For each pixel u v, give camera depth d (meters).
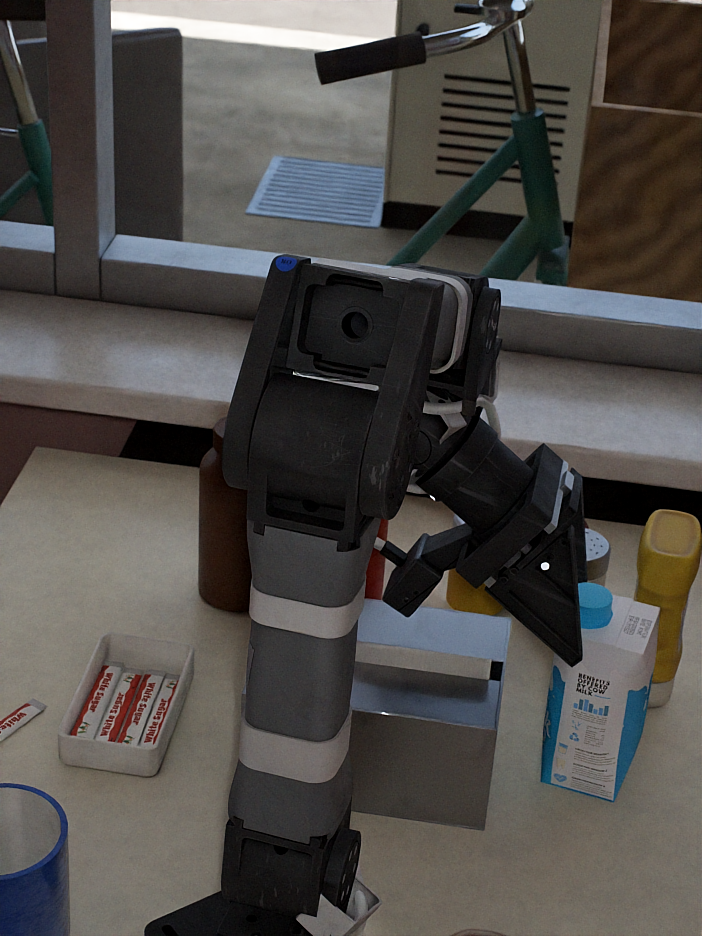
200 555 1.374
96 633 1.351
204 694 1.296
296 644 0.909
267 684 0.924
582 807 1.215
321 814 0.949
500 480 1.131
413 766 1.169
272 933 1.001
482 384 1.113
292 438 0.856
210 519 1.342
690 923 1.129
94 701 1.259
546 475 1.151
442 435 1.123
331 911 0.973
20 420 1.729
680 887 1.155
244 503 1.325
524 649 1.363
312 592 0.891
